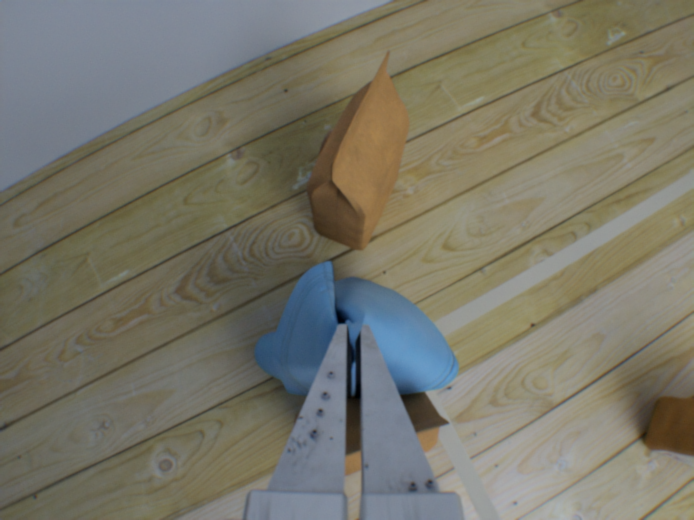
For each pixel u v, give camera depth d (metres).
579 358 0.410
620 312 0.419
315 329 0.231
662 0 0.497
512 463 0.391
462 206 0.439
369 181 0.316
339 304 0.245
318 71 0.469
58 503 0.381
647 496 0.383
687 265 0.428
